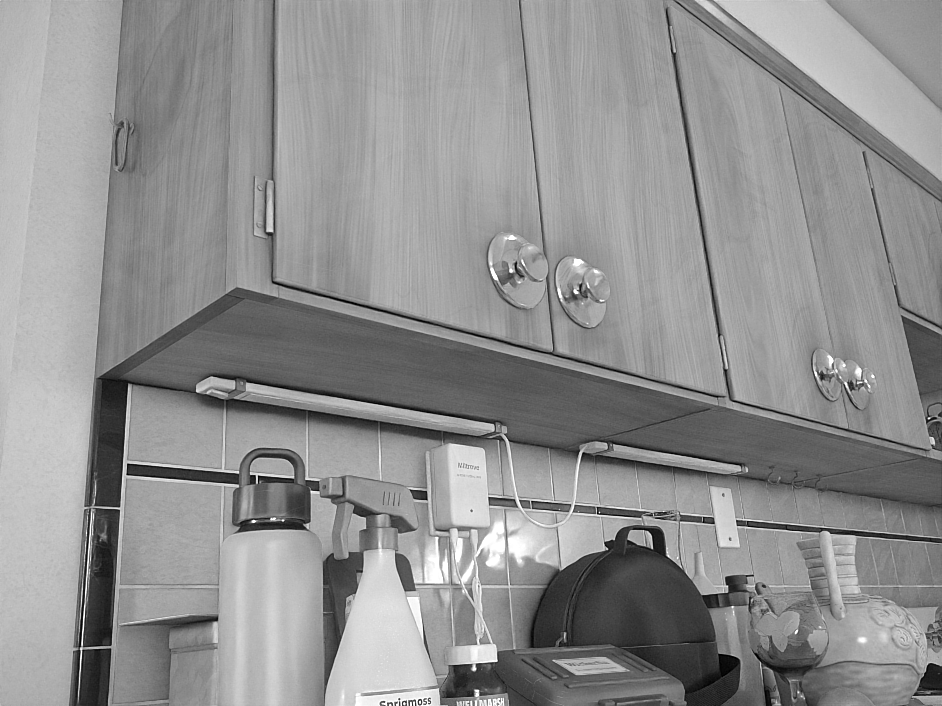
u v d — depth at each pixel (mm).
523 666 943
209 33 869
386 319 837
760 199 1473
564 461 1409
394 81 923
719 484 1707
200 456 984
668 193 1261
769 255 1436
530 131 1068
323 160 823
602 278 1035
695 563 1492
